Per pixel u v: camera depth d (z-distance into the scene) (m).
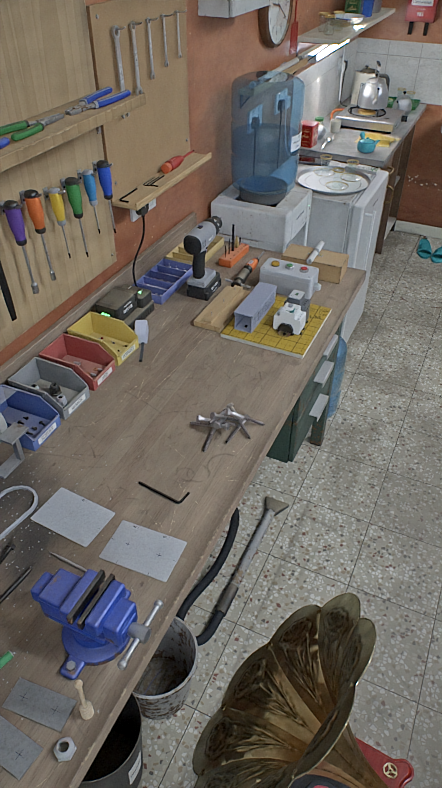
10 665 1.011
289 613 1.991
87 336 1.641
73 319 1.713
